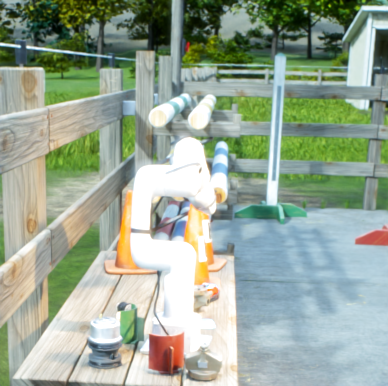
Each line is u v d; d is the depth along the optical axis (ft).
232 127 13.676
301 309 15.954
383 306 16.260
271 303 16.329
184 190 6.977
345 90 26.392
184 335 7.118
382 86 26.287
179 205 17.849
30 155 7.405
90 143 46.125
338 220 25.615
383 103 26.480
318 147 46.057
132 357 7.296
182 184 6.952
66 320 8.162
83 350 7.447
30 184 8.163
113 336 6.820
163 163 14.048
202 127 11.945
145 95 13.607
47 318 8.909
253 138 52.113
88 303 8.762
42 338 7.610
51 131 8.249
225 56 118.673
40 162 8.211
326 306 16.188
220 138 50.537
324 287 17.611
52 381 6.619
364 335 14.444
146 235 7.155
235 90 26.739
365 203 27.540
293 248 21.430
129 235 10.049
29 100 7.905
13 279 7.009
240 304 16.221
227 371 6.856
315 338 14.236
